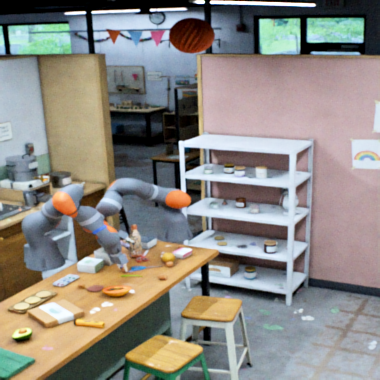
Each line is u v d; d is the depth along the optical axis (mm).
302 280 5321
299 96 4932
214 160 5469
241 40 10817
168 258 4042
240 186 5449
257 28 10672
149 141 11609
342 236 5199
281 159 5192
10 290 5176
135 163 10318
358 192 5003
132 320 4172
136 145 11768
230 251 5190
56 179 5972
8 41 13167
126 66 11964
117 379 4127
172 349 3434
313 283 5472
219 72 5153
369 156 4858
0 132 5647
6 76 5612
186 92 11639
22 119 5879
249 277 5339
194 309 3908
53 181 5996
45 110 6105
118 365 4100
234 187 5478
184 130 8305
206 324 3818
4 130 5686
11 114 5744
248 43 10782
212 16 10885
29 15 12544
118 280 3831
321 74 4793
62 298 3596
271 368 4213
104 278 3865
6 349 3034
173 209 4495
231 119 5259
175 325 4859
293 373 4143
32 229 3904
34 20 12534
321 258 5356
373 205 4987
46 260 3998
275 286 5198
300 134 5042
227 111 5249
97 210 4023
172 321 4925
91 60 5671
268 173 5094
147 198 4257
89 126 5943
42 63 5920
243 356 4052
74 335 3164
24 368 2855
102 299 3573
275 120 5092
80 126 5989
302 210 5160
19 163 5490
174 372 3255
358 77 4678
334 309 5045
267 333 4694
